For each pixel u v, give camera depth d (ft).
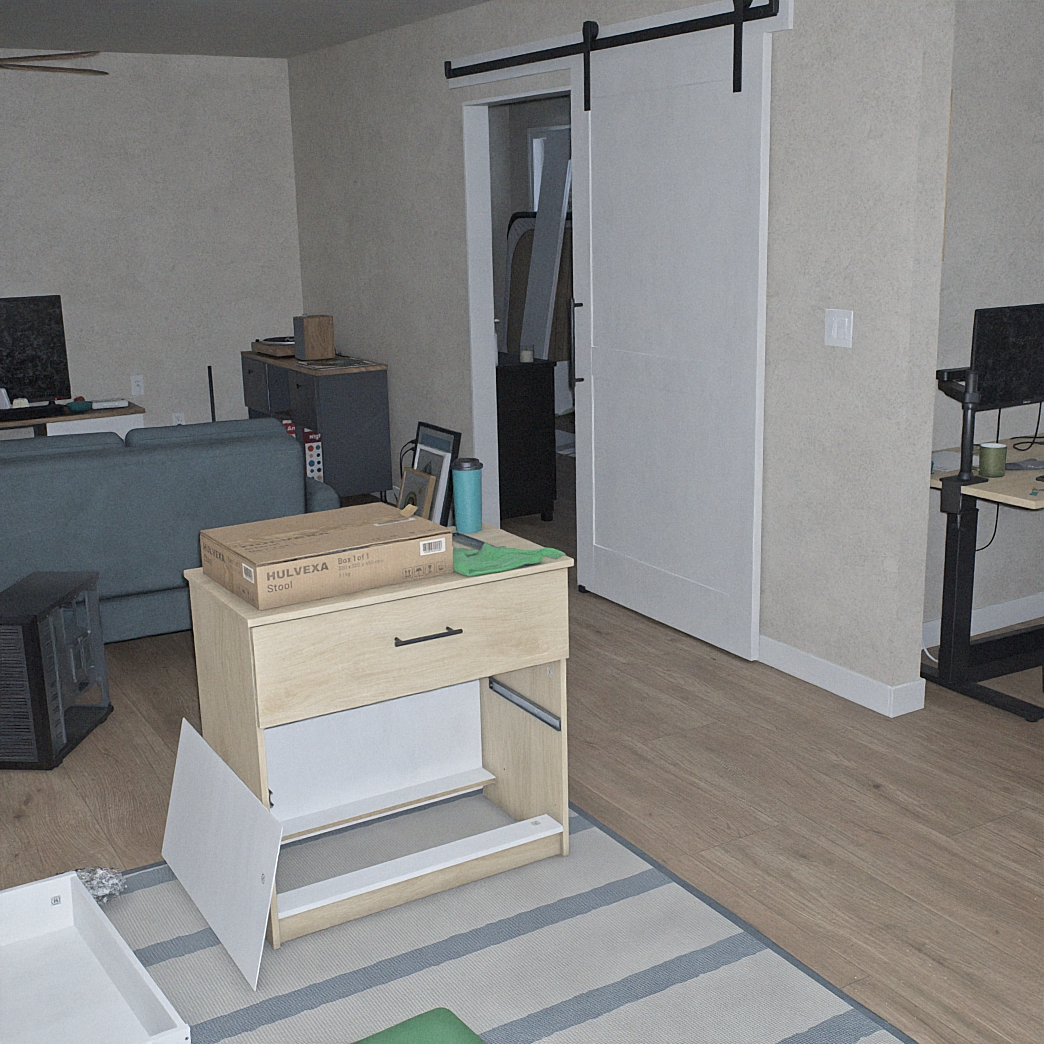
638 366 16.084
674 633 16.154
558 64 16.879
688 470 15.553
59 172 23.128
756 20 13.614
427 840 11.023
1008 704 13.380
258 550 9.184
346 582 9.263
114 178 23.630
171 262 24.452
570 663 15.193
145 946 9.536
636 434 16.373
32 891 9.515
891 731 13.078
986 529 15.635
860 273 12.948
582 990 8.888
